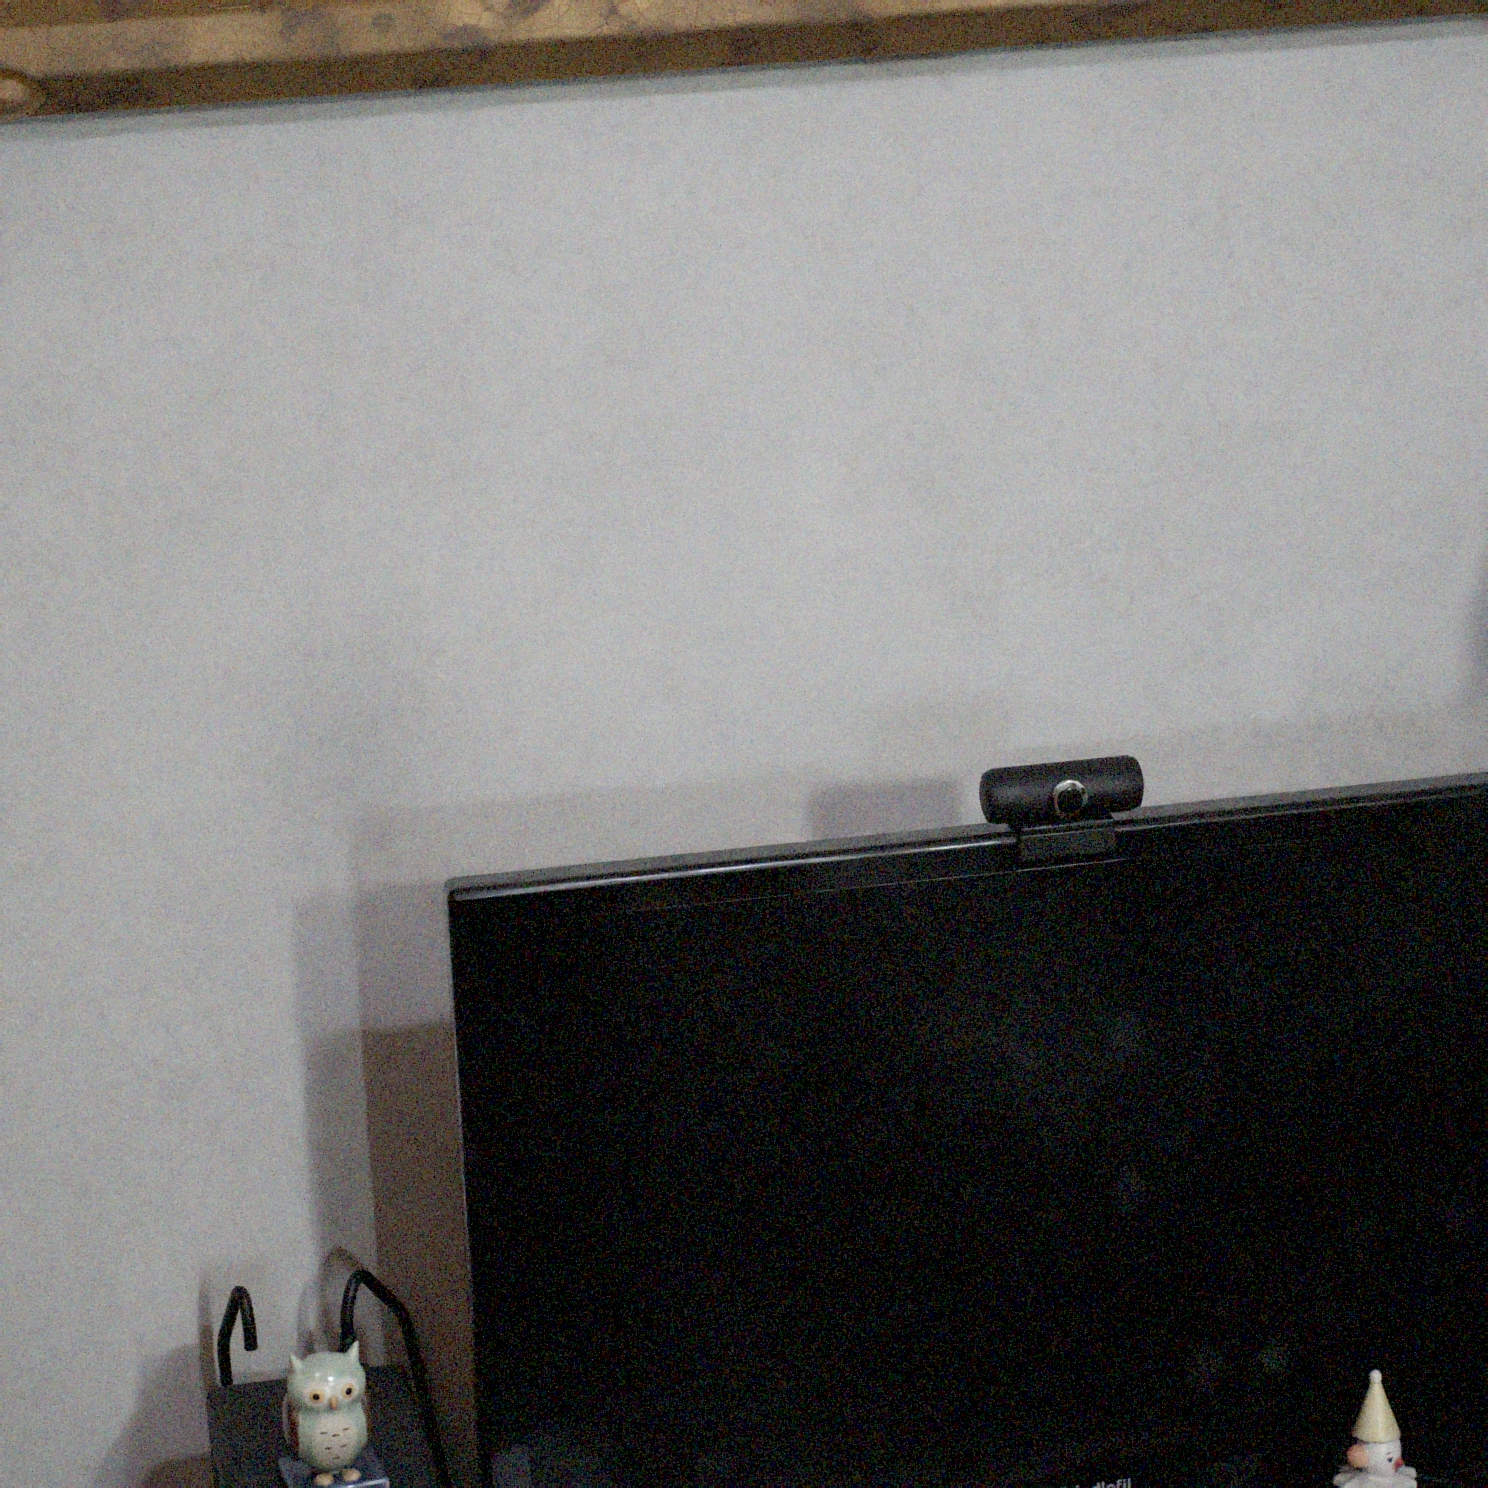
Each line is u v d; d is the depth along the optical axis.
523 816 2.132
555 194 2.038
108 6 1.925
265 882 2.117
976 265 2.088
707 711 2.133
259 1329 2.191
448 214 2.031
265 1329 2.191
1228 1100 2.038
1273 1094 2.042
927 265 2.083
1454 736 2.214
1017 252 2.090
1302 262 2.119
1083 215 2.090
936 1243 2.033
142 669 2.072
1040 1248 2.044
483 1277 1.994
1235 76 2.083
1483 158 2.120
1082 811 1.970
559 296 2.054
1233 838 1.997
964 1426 2.066
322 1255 2.184
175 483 2.046
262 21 1.933
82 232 2.001
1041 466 2.126
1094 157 2.082
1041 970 1.999
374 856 2.123
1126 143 2.083
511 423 2.068
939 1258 2.035
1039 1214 2.038
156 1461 2.203
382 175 2.020
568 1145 1.981
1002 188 2.078
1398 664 2.195
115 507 2.045
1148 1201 2.047
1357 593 2.179
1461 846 2.019
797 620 2.127
